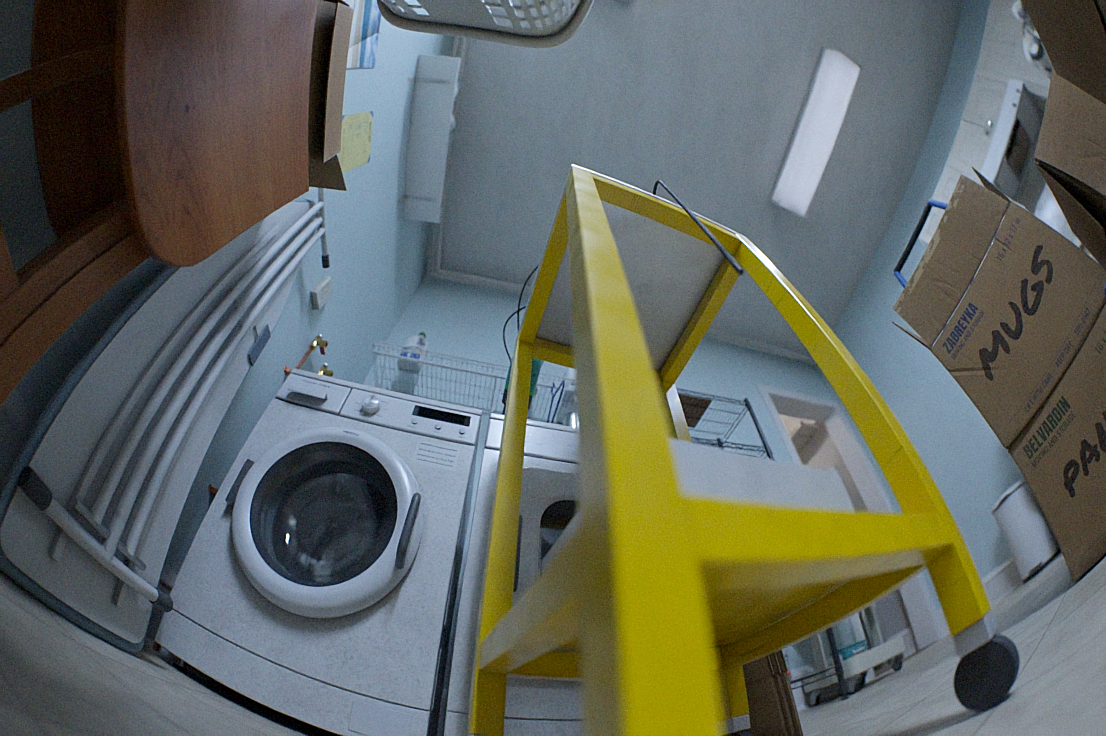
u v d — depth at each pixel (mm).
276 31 306
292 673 452
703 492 279
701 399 1898
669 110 2084
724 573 156
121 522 272
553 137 2239
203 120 260
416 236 2375
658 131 2178
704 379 2641
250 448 755
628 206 683
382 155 1490
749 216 2490
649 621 117
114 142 257
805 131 1947
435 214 2016
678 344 908
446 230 2649
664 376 944
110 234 205
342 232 1324
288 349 1095
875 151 2007
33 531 120
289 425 840
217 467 753
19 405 167
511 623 275
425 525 762
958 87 1326
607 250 369
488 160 2337
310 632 522
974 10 829
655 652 109
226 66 256
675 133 2176
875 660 853
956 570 188
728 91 1957
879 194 2212
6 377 88
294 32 342
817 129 1877
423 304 2556
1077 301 214
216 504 623
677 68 1905
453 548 740
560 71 1967
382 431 912
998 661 102
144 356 374
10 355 92
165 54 163
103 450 268
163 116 200
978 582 168
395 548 662
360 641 544
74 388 224
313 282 1187
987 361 442
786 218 2465
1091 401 178
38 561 115
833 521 184
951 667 326
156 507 385
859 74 1675
